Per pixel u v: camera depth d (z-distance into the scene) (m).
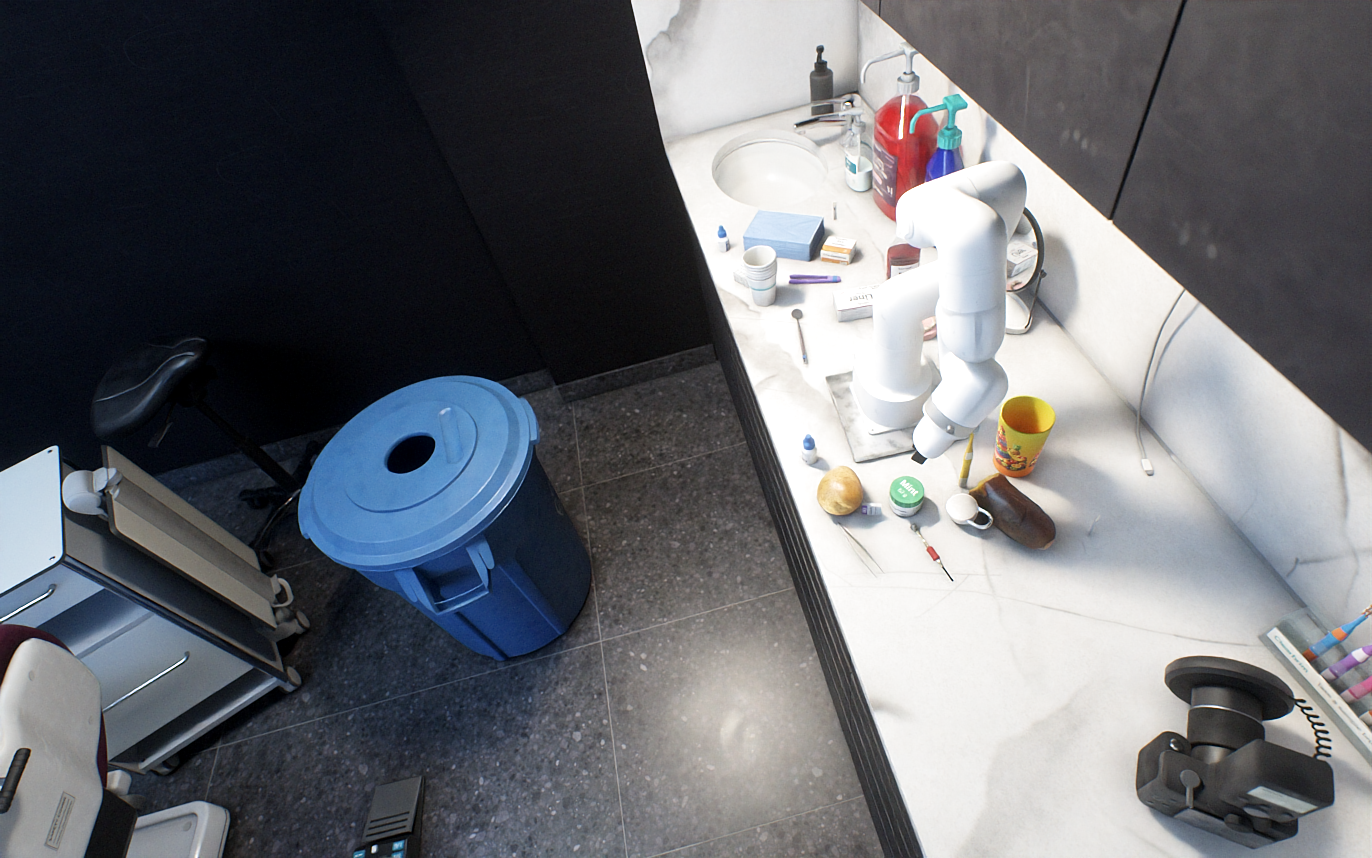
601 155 2.038
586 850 1.714
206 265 2.135
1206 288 0.496
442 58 1.755
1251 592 0.948
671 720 1.889
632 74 1.887
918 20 0.816
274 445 2.722
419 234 2.215
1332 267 0.399
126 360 2.026
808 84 2.007
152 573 1.752
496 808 1.811
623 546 2.277
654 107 1.967
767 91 1.995
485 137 1.924
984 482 1.069
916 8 0.812
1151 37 0.483
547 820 1.773
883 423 1.205
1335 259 0.396
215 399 2.512
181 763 2.027
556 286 2.343
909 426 1.204
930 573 1.042
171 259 2.097
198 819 1.809
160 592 1.732
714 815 1.721
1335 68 0.368
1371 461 0.776
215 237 2.077
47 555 1.461
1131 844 0.788
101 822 1.298
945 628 0.984
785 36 1.892
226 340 2.343
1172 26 0.464
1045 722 0.884
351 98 1.879
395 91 1.891
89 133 1.805
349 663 2.154
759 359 1.393
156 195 1.953
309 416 2.667
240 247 2.116
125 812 1.378
